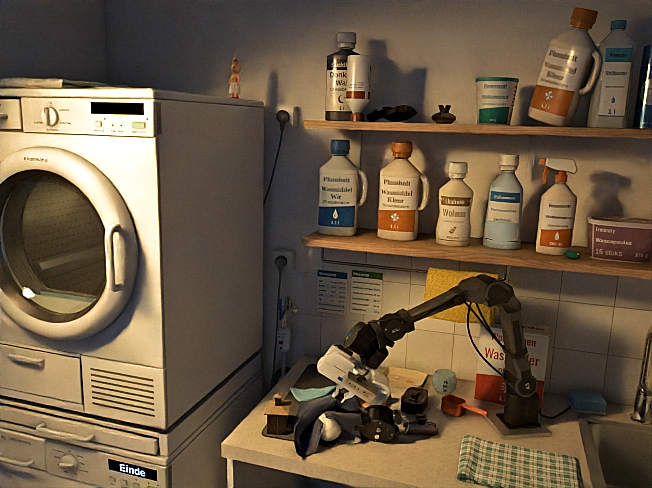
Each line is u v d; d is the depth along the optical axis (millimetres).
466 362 1851
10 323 1541
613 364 1712
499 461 1403
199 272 1539
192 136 1445
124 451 1498
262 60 1884
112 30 2037
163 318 1393
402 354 1915
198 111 1462
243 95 1928
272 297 2035
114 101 1308
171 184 1375
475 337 1827
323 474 1382
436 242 1663
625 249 1485
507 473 1356
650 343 1606
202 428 1634
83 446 1540
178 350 1472
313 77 1842
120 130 1317
